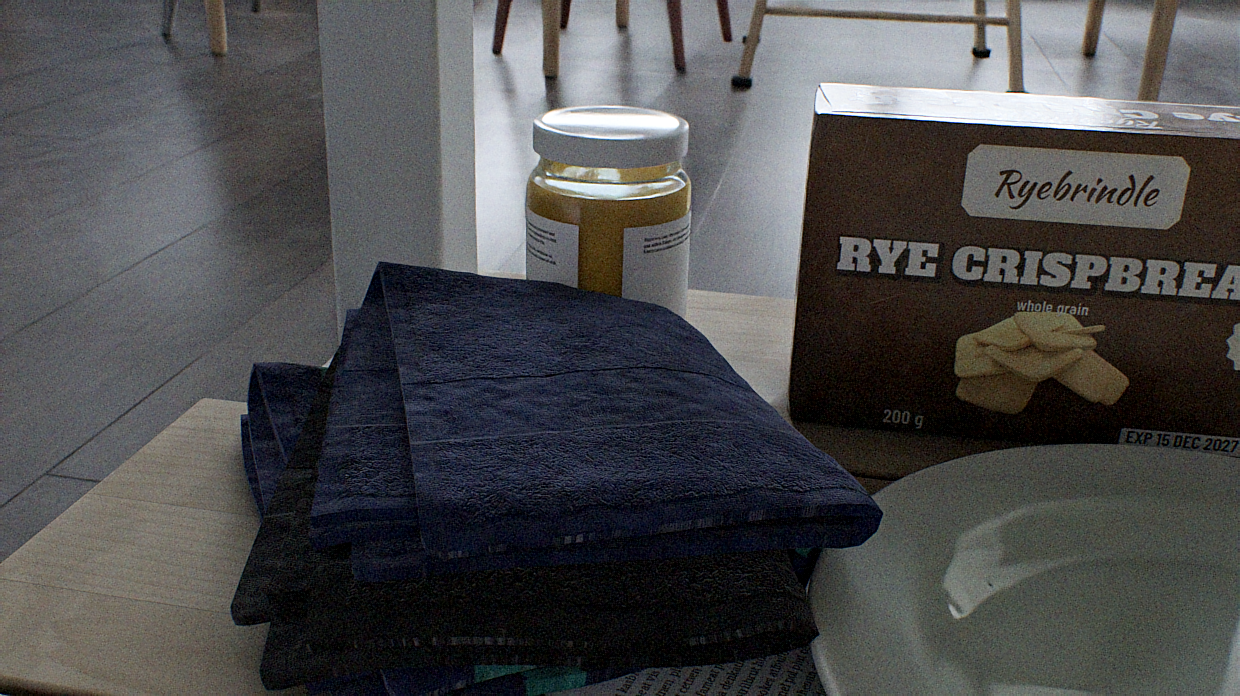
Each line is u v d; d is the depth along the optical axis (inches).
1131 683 13.32
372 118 22.80
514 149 73.77
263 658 12.83
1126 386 18.38
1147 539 15.86
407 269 19.31
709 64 102.14
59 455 37.35
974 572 14.86
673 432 14.94
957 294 18.22
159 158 69.52
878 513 13.86
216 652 13.72
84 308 48.38
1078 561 15.52
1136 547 15.78
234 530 16.06
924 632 13.44
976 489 16.09
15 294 49.54
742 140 77.67
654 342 17.83
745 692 13.30
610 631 12.76
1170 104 18.82
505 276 25.31
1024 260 17.87
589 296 19.51
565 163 19.98
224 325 47.18
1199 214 17.27
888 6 139.51
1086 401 18.56
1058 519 15.87
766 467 14.24
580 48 107.55
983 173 17.50
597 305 19.02
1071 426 18.76
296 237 57.25
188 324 47.17
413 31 22.02
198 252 54.91
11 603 14.45
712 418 15.38
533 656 12.60
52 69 92.15
